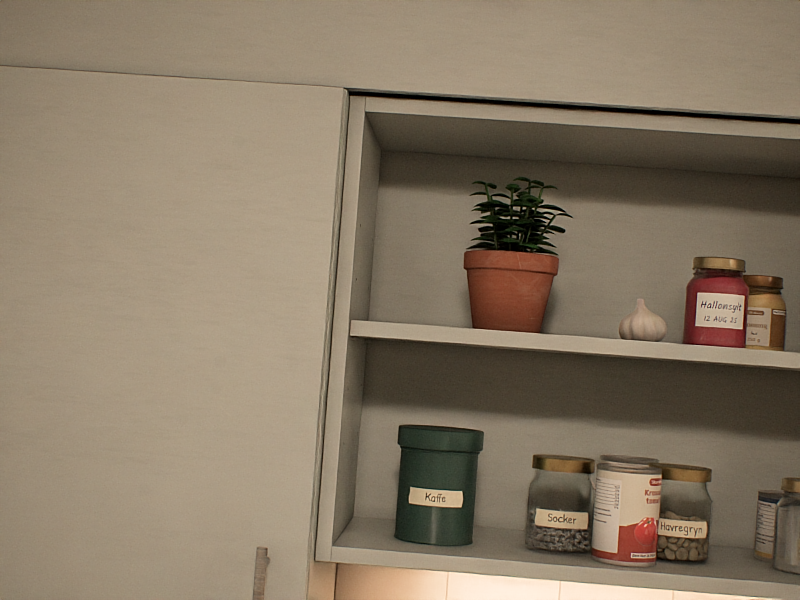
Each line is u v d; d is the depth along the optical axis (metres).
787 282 1.745
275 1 1.481
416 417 1.761
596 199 1.763
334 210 1.447
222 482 1.437
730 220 1.752
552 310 1.759
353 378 1.604
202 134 1.456
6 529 1.447
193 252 1.451
